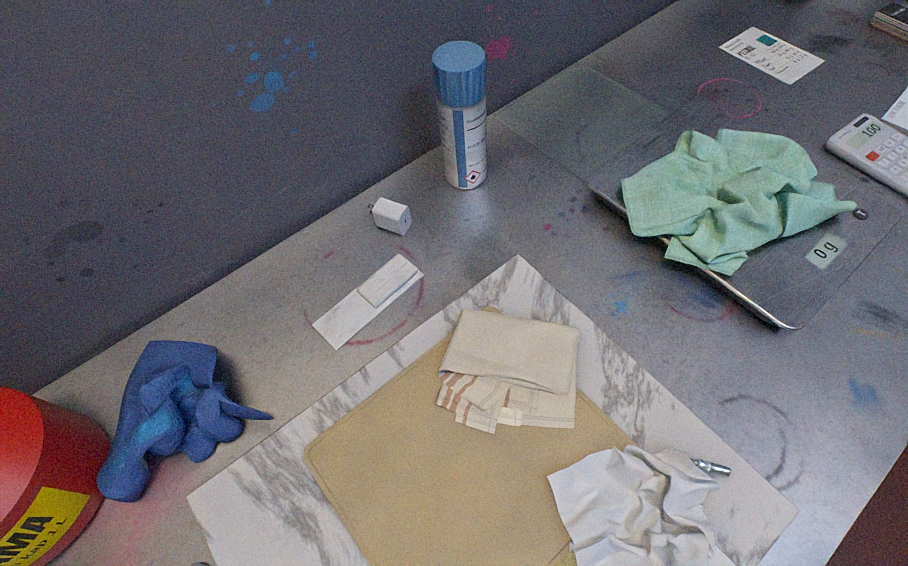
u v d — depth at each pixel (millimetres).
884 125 737
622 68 868
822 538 464
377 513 465
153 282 599
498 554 442
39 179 446
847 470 495
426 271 648
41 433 447
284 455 501
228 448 532
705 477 452
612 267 639
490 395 512
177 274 615
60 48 397
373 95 639
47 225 476
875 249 638
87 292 549
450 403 511
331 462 492
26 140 421
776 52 873
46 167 444
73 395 573
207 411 508
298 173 640
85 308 560
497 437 499
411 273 632
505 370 515
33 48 386
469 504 466
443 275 643
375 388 536
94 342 598
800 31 907
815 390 540
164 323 621
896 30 877
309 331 606
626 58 883
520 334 538
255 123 552
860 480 489
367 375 545
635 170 686
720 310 599
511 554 442
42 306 525
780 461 502
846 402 532
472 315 552
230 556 453
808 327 582
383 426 510
